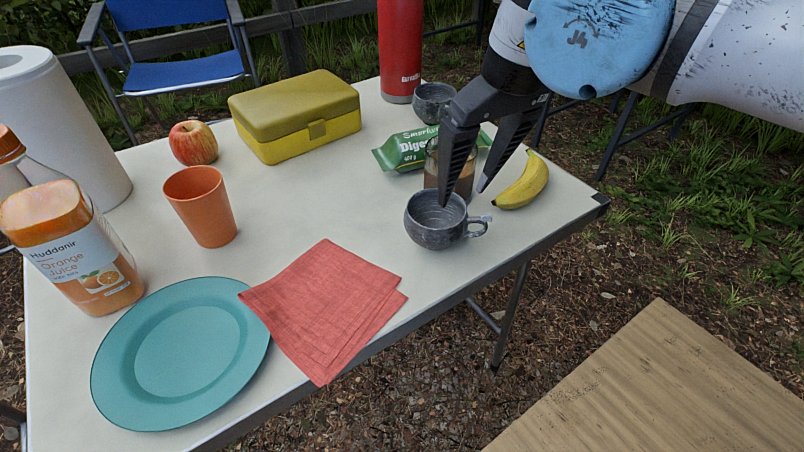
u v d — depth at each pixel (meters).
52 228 0.403
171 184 0.538
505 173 0.707
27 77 0.488
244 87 2.354
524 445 0.425
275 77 2.459
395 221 0.621
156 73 1.652
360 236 0.598
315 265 0.552
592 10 0.173
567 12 0.180
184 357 0.457
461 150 0.420
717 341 0.511
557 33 0.188
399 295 0.520
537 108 0.434
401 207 0.643
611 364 0.489
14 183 0.563
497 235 0.601
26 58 0.511
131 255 0.517
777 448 0.424
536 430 0.435
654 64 0.185
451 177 0.450
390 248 0.581
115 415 0.402
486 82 0.372
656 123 1.818
